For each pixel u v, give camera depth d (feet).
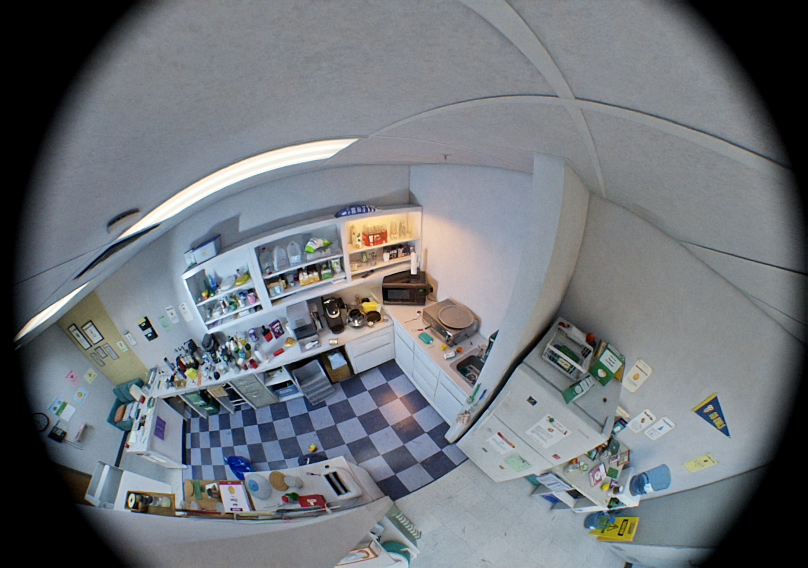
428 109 0.884
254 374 5.275
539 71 0.186
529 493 2.940
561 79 0.166
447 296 8.021
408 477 4.526
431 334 6.931
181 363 3.316
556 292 2.873
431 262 8.285
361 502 2.108
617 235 2.175
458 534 2.016
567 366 2.344
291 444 4.895
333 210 6.701
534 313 2.343
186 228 2.959
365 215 6.539
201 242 3.723
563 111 0.383
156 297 2.308
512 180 4.126
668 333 1.014
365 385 8.141
